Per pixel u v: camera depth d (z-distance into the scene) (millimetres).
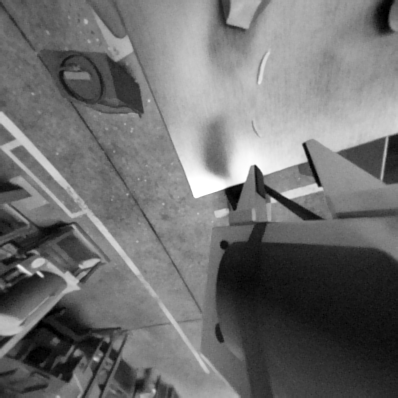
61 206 1324
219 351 58
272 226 63
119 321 2217
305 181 1039
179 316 2042
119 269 1681
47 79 903
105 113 940
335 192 63
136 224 1357
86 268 1688
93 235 1463
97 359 2345
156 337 2360
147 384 2704
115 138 1013
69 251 1587
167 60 207
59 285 1218
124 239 1458
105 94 651
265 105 220
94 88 646
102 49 816
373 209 51
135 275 1711
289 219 1192
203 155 260
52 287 1176
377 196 52
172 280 1702
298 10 182
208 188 289
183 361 2657
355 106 215
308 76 204
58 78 620
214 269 77
